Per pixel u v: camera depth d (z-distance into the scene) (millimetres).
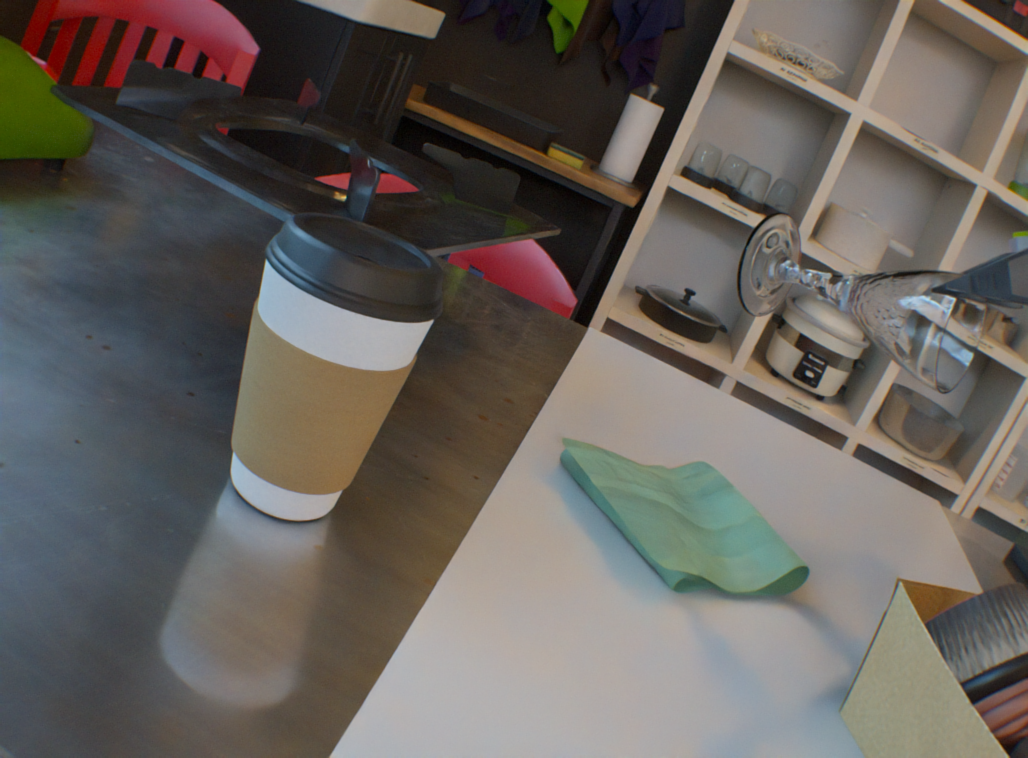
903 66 2324
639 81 2542
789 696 346
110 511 290
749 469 572
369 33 1730
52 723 201
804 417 2693
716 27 2442
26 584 241
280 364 298
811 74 2403
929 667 291
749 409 695
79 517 280
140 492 308
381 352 299
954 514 684
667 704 314
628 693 312
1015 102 1993
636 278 2703
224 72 1263
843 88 2391
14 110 498
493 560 360
